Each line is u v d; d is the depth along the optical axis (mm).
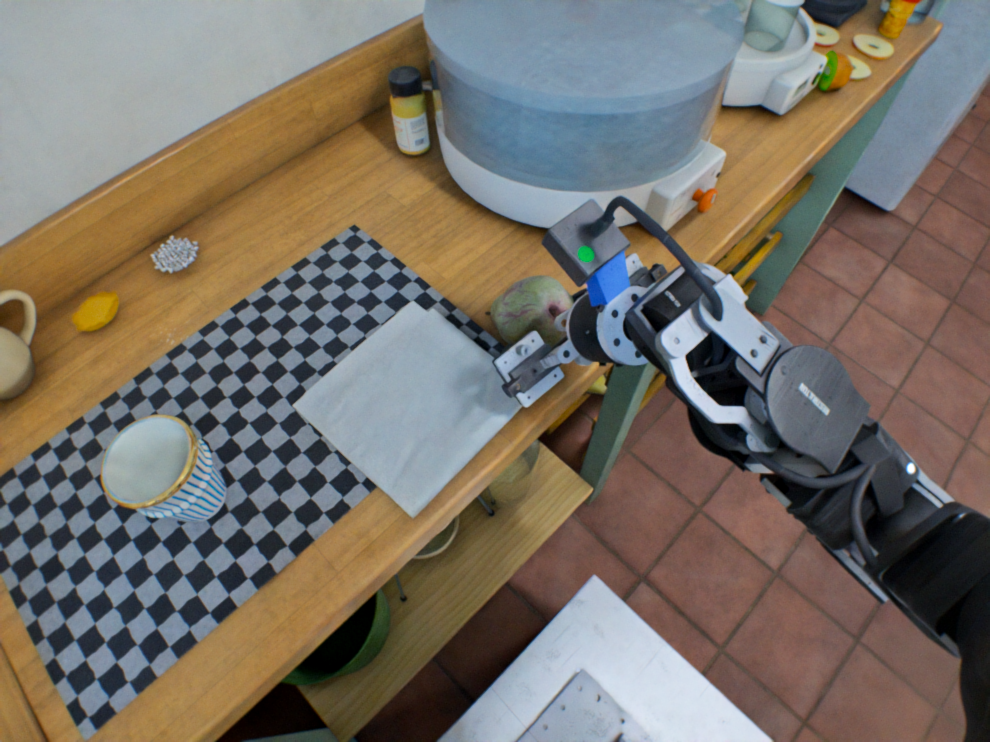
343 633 1130
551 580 1303
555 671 788
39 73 469
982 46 1352
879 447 322
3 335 511
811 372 323
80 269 594
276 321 579
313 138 718
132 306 598
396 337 563
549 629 817
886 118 1665
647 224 319
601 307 392
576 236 373
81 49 482
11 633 426
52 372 556
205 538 465
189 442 411
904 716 1127
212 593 442
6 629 427
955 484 1394
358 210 665
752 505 1384
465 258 623
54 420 527
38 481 492
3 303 550
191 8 531
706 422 383
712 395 377
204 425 519
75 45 477
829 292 1723
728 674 1190
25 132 489
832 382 325
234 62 600
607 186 573
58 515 475
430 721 1156
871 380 1560
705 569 1308
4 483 490
